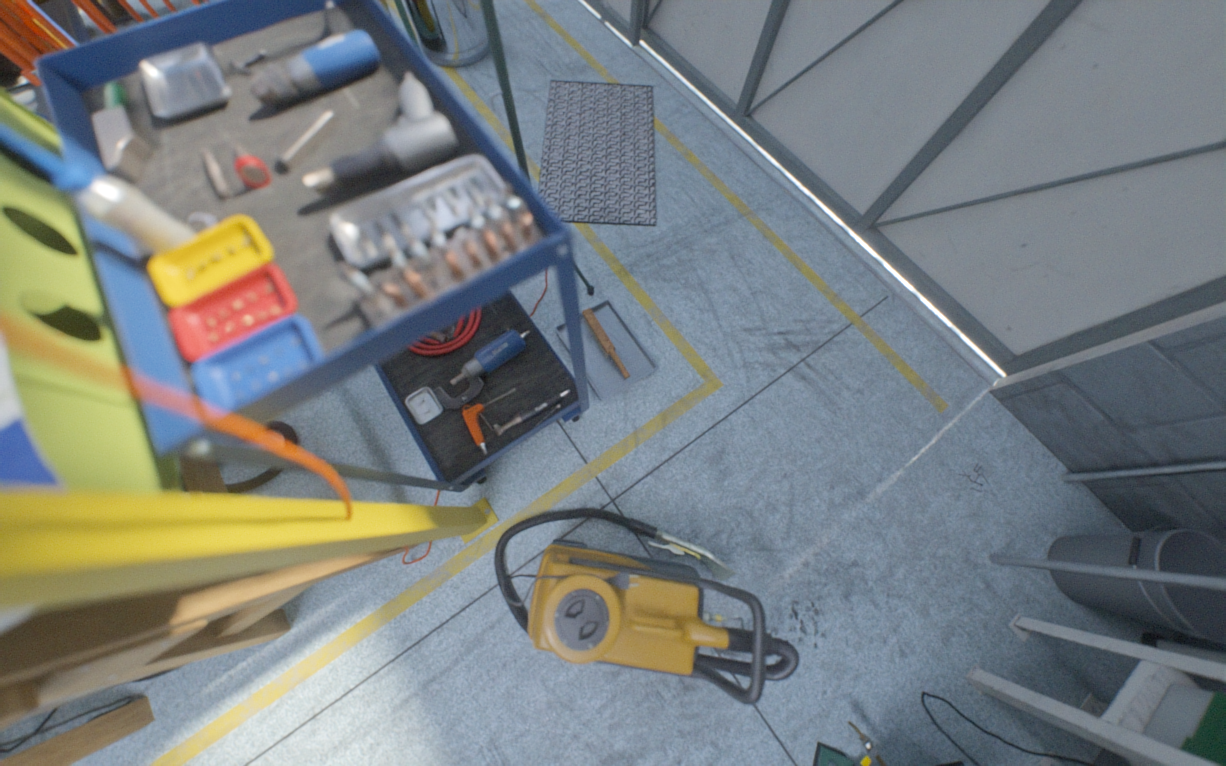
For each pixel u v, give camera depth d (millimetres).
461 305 385
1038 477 1163
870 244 1385
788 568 1051
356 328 388
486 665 949
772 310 1326
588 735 909
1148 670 740
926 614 1024
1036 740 934
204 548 295
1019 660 994
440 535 801
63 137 410
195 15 493
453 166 439
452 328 1034
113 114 440
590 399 1192
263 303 391
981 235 1118
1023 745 930
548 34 1783
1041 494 1146
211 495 765
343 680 925
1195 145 733
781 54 1303
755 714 935
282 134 472
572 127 1570
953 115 994
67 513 229
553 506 1082
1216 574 882
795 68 1292
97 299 425
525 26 1796
